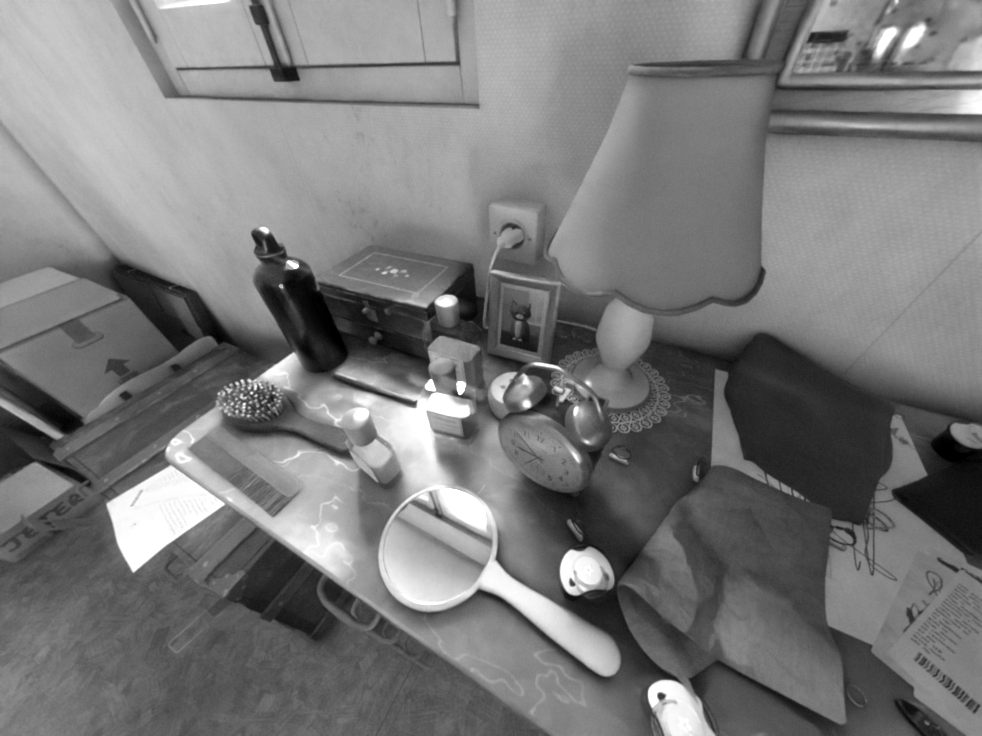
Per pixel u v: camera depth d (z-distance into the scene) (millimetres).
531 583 307
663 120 234
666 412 442
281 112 627
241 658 947
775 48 307
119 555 1155
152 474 820
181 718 866
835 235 383
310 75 586
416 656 634
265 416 427
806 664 249
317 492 377
